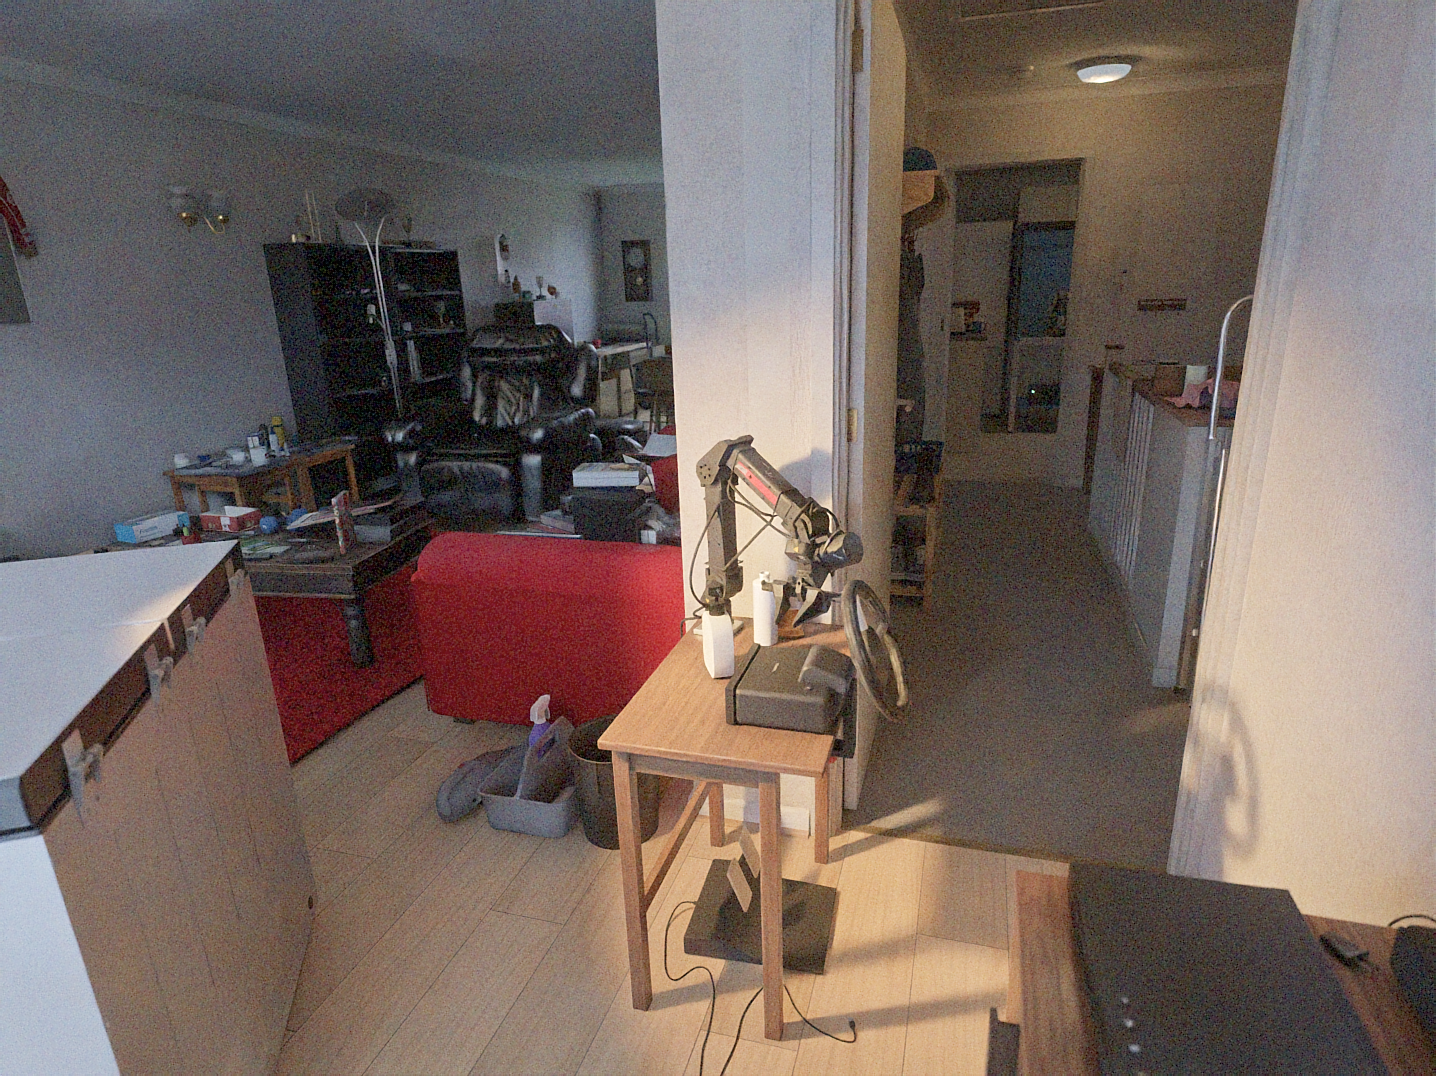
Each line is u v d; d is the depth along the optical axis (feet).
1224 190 15.925
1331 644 4.236
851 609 4.598
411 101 15.621
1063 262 24.984
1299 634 4.645
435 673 8.765
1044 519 15.958
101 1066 3.254
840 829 7.209
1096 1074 2.442
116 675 3.652
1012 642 10.726
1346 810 3.970
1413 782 3.405
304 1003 5.617
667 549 7.928
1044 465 20.353
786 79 5.484
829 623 6.498
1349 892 3.892
